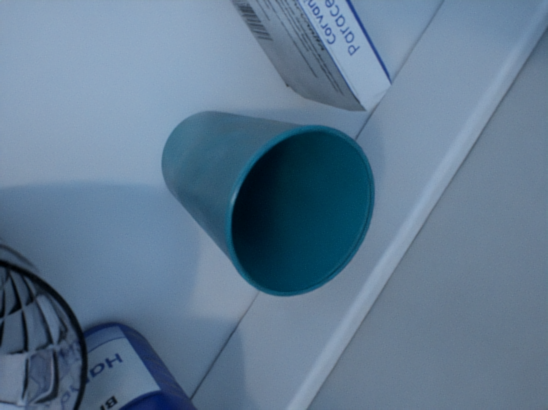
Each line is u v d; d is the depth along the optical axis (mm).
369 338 291
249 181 310
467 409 242
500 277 258
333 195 264
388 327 286
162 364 284
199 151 252
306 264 256
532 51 302
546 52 296
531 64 299
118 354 271
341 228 258
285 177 289
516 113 292
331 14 244
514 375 235
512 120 291
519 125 287
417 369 266
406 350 274
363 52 258
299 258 260
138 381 253
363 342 293
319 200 271
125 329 297
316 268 253
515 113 292
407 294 288
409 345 274
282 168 291
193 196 249
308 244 265
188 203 260
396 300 290
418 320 277
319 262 255
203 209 239
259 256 263
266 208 293
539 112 283
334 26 246
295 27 253
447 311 269
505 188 277
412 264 294
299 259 260
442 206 297
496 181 282
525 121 286
